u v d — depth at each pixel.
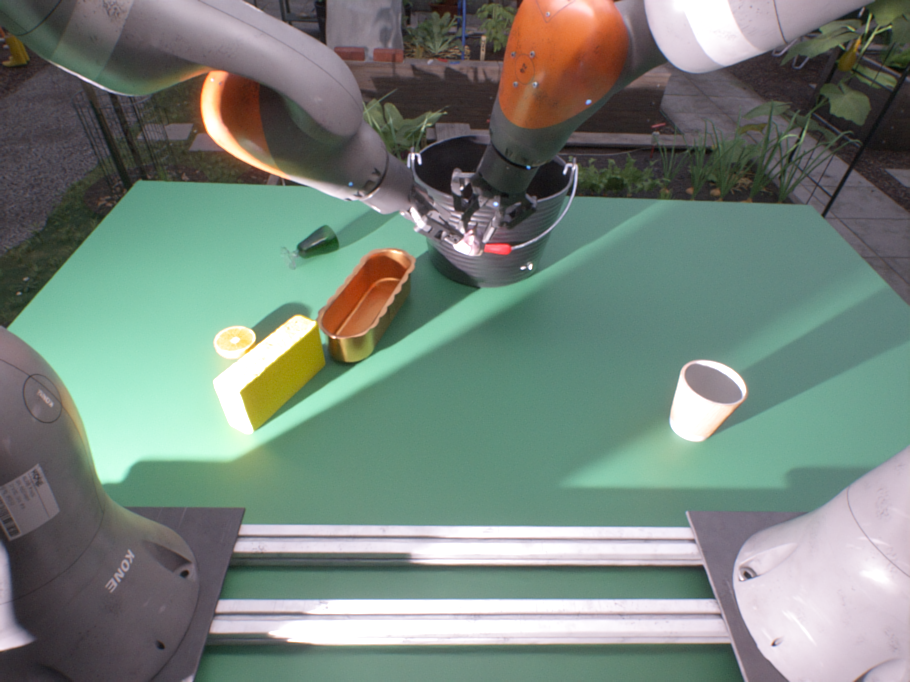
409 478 0.839
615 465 0.875
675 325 1.139
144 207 1.373
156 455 0.846
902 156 4.191
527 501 0.820
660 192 2.524
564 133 0.646
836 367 1.070
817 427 0.955
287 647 0.659
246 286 1.162
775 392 1.012
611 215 1.462
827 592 0.570
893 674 0.553
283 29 0.535
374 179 0.683
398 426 0.911
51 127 3.806
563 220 1.430
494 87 3.760
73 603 0.495
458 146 1.239
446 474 0.848
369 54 3.705
